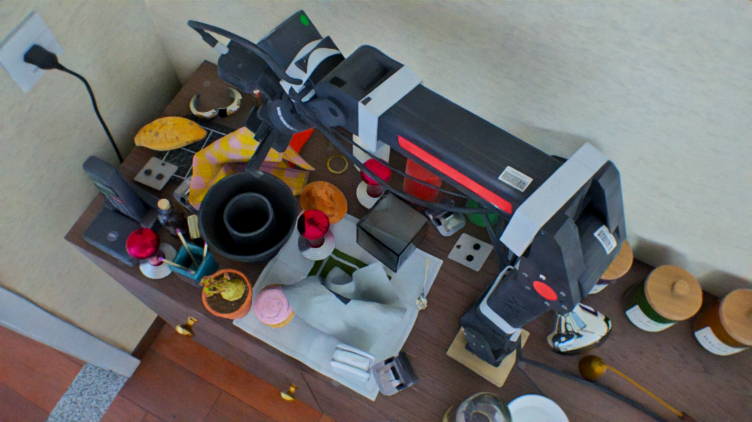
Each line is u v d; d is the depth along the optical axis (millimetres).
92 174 791
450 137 497
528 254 488
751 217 724
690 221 789
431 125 506
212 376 1615
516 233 469
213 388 1602
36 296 1089
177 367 1623
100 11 920
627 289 909
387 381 834
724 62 562
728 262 824
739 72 563
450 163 496
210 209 850
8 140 866
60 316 1189
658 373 857
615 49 612
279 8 836
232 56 634
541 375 853
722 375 857
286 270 907
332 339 866
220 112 1000
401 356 856
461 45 720
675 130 666
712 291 906
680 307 802
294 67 584
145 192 907
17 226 962
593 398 841
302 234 843
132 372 1604
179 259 856
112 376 1608
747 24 518
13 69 808
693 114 634
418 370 852
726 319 796
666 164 720
